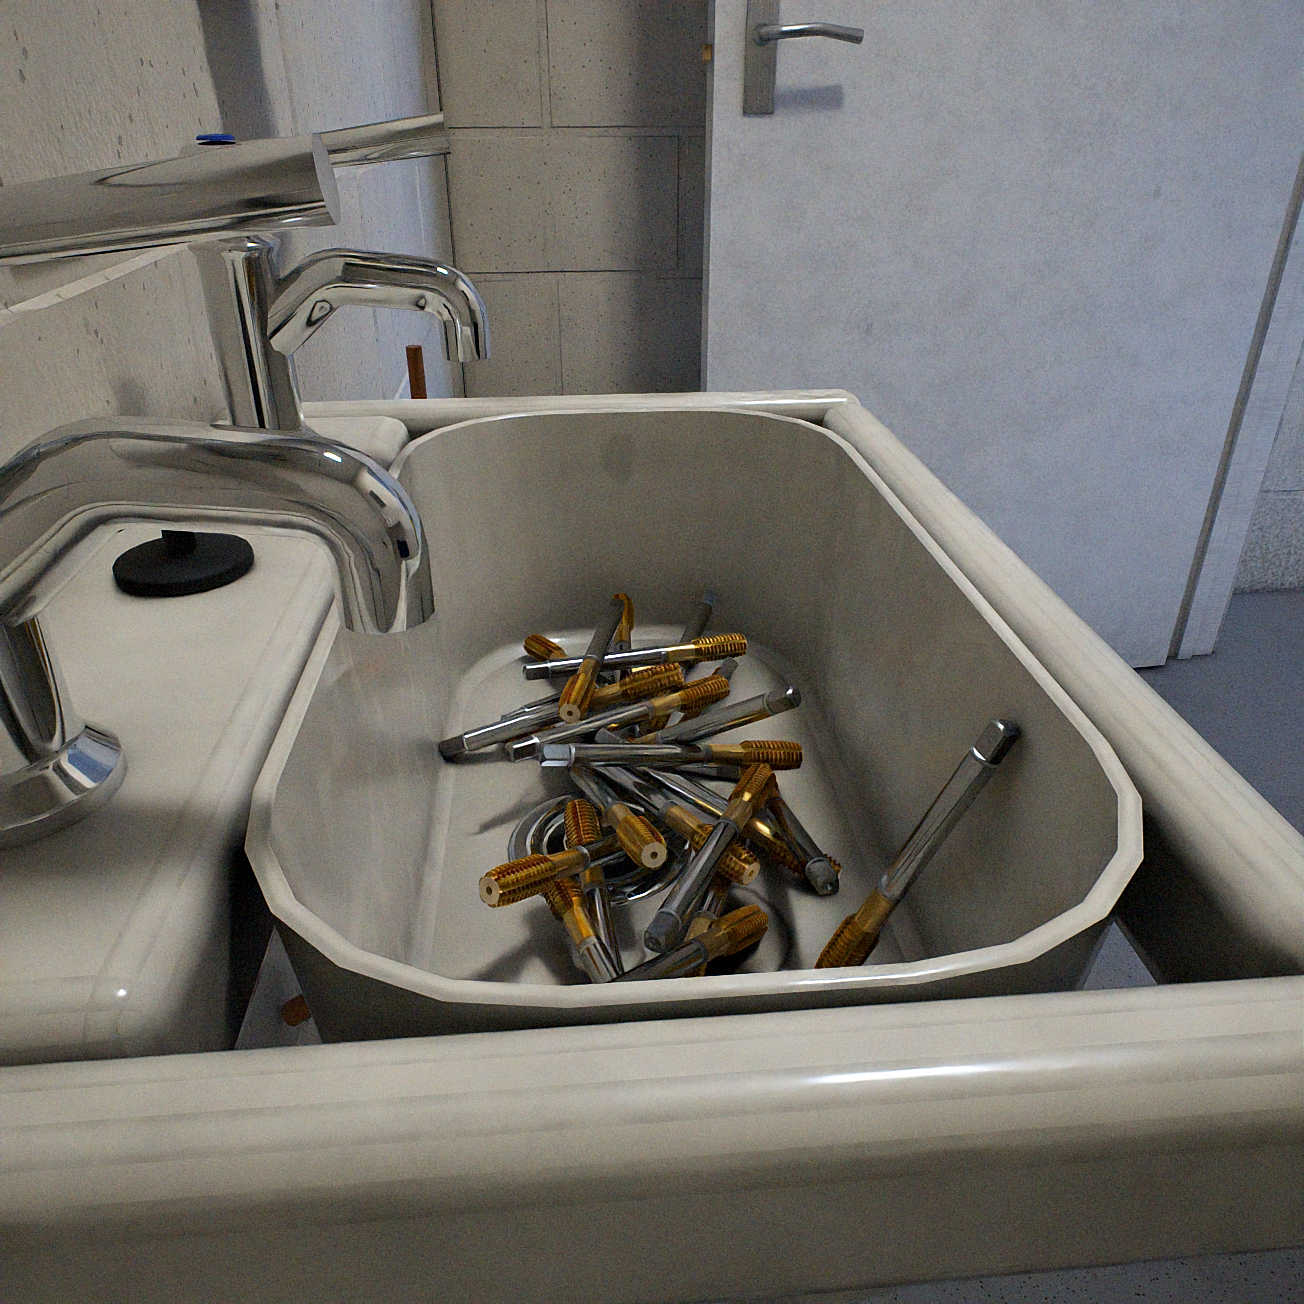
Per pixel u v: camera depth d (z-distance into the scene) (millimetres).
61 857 208
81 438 188
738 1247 164
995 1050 166
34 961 183
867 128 1398
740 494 521
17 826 210
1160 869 230
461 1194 153
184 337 482
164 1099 158
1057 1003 176
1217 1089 163
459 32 1615
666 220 1771
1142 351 1623
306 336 413
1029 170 1462
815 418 525
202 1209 150
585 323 1841
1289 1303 920
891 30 1347
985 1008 175
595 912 346
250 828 220
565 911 340
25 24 347
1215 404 1689
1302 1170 168
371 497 196
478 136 1688
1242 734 1735
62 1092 159
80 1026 175
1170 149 1482
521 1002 178
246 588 321
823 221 1445
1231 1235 175
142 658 281
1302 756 1677
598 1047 167
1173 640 1958
